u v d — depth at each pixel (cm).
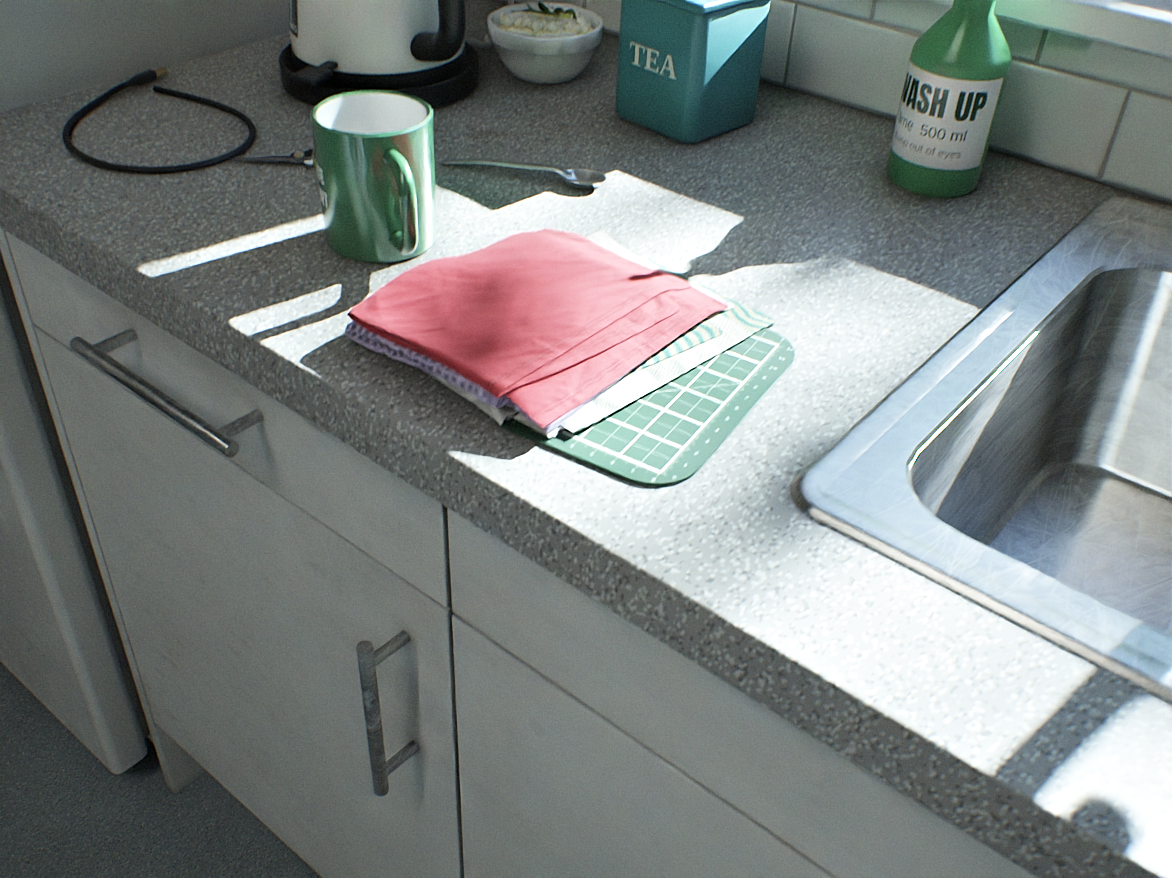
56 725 154.1
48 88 98.9
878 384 66.8
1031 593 52.8
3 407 108.5
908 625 51.1
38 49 96.8
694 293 72.1
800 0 101.6
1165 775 45.1
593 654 66.6
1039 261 79.5
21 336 108.1
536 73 103.0
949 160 86.0
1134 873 42.1
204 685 117.5
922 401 65.1
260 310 70.5
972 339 70.7
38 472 114.6
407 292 68.1
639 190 87.0
